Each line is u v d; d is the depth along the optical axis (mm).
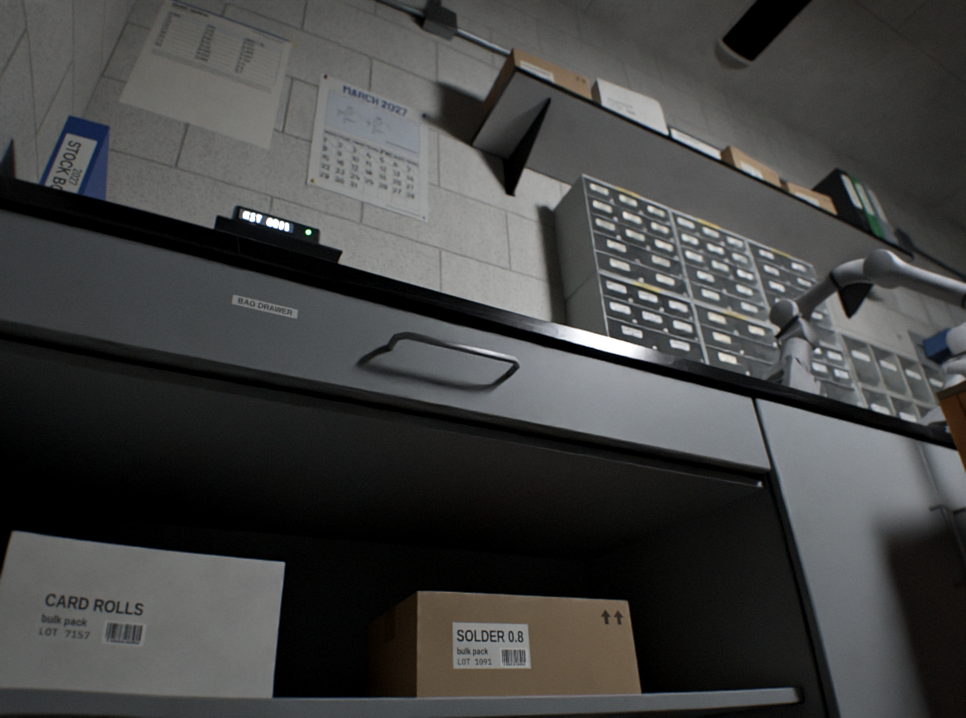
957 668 976
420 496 951
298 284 731
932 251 3253
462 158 1789
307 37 1719
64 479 833
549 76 1763
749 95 2926
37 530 911
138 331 621
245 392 668
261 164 1446
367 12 1897
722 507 1055
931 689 923
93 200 646
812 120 3056
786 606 917
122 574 614
